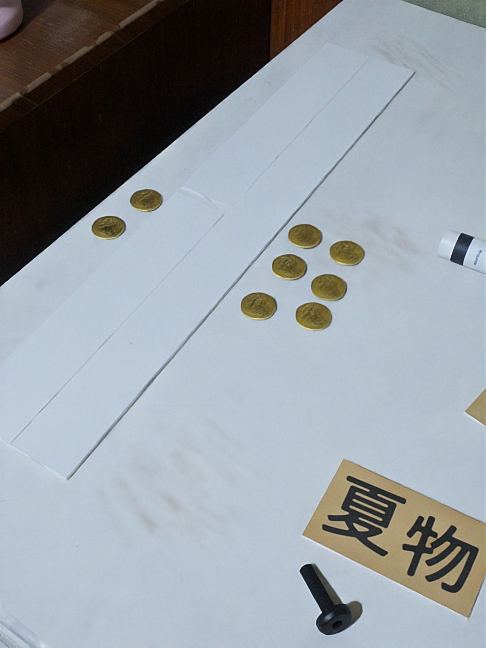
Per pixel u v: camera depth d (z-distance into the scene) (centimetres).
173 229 48.4
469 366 42.4
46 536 36.5
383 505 37.2
